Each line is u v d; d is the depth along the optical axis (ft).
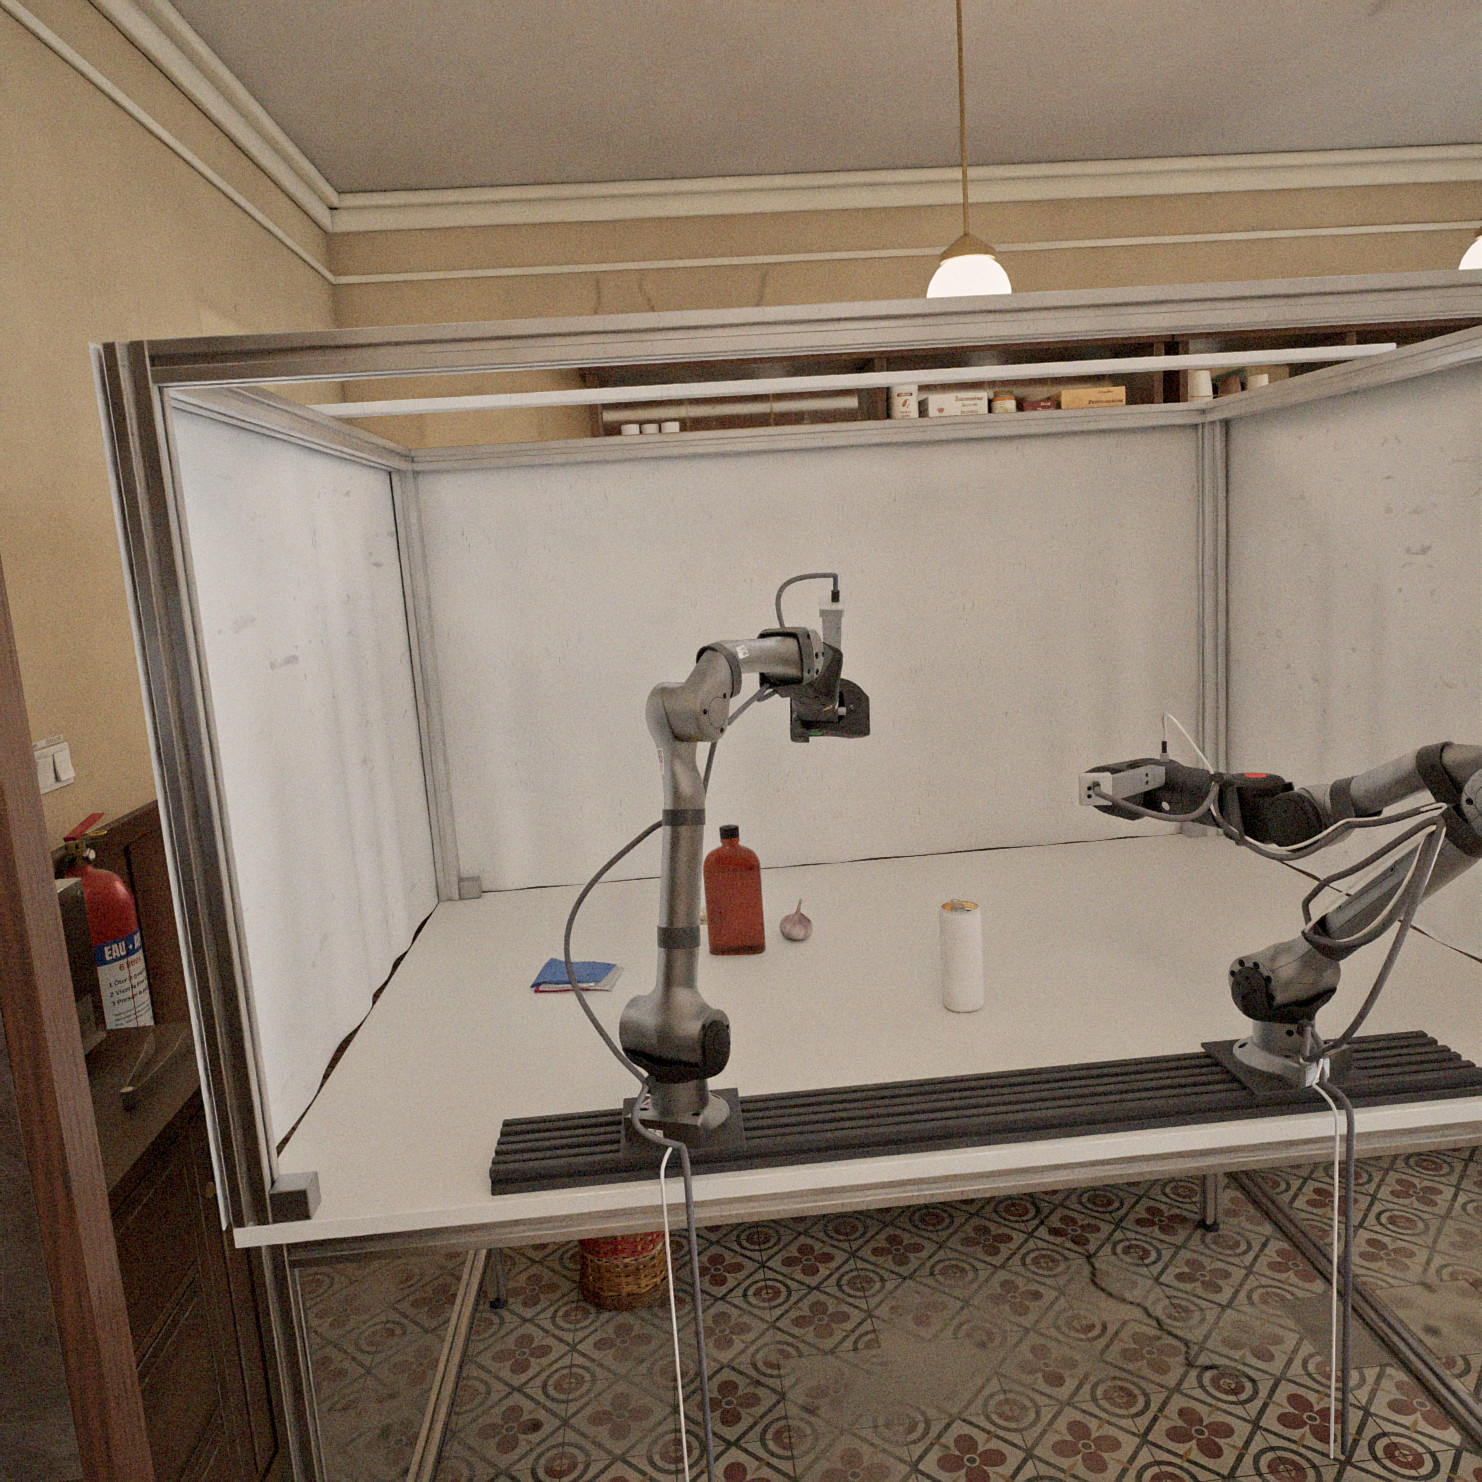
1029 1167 4.111
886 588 7.589
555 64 11.241
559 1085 4.793
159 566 3.569
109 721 8.078
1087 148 14.815
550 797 7.635
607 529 7.399
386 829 6.432
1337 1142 3.960
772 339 3.574
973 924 5.182
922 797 7.828
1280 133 14.731
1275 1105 4.167
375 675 6.389
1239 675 7.595
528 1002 5.717
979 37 11.269
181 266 10.011
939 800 7.842
